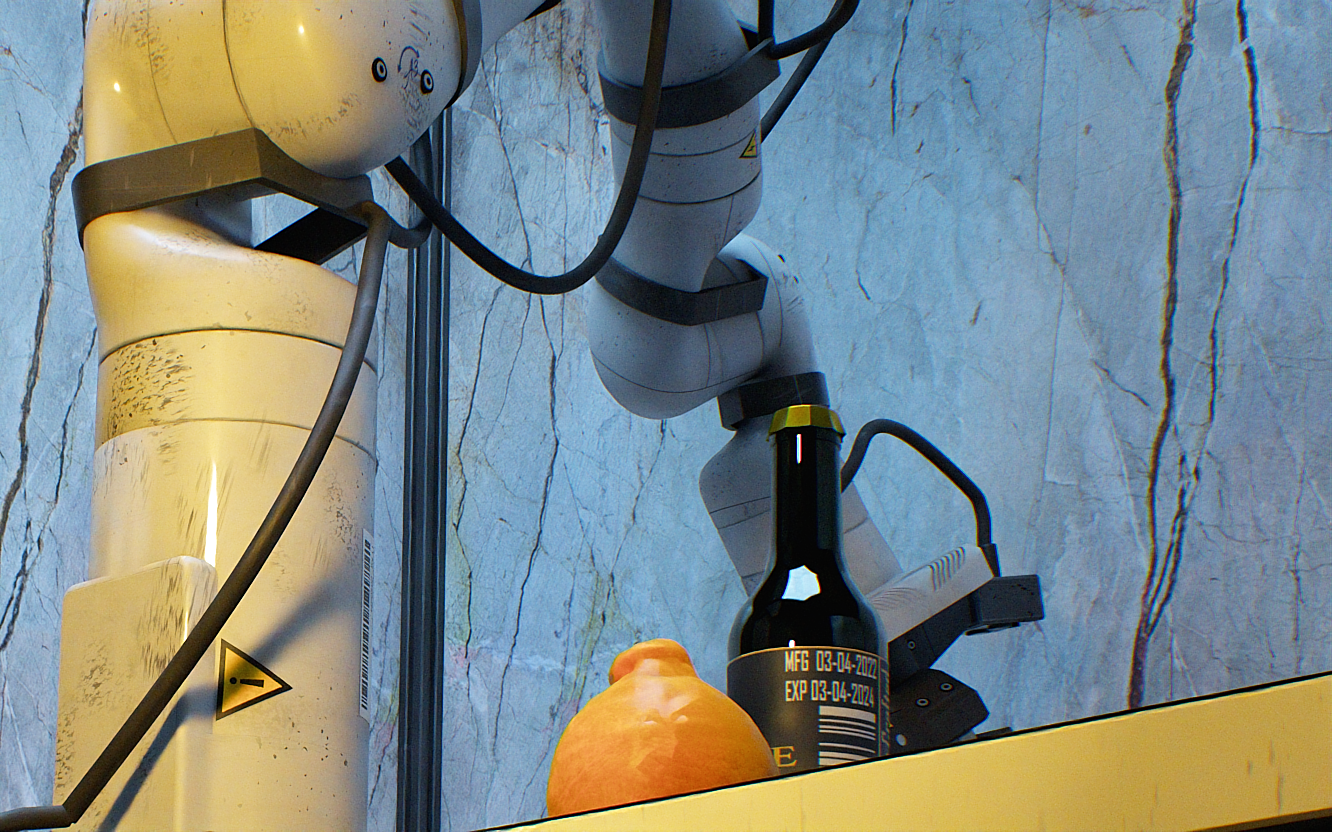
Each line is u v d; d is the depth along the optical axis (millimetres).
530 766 2184
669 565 2134
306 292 1182
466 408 2287
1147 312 1914
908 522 2008
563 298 2243
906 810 883
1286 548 1820
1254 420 1850
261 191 1240
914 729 1731
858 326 2064
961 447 1991
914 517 2006
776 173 2133
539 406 2240
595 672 2160
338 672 1160
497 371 2273
